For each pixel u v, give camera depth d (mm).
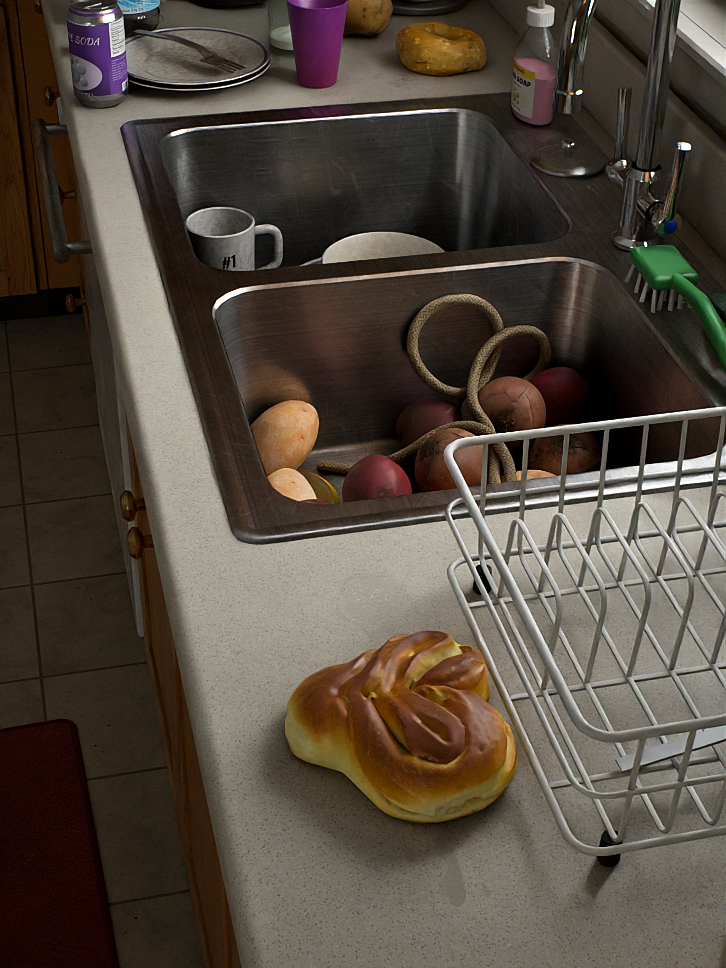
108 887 2060
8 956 1963
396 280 1540
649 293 1511
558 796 976
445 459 1061
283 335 1543
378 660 1008
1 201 3026
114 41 1827
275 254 1883
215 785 983
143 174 1711
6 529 2690
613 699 1049
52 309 3289
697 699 1050
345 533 1193
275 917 896
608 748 1011
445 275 1550
